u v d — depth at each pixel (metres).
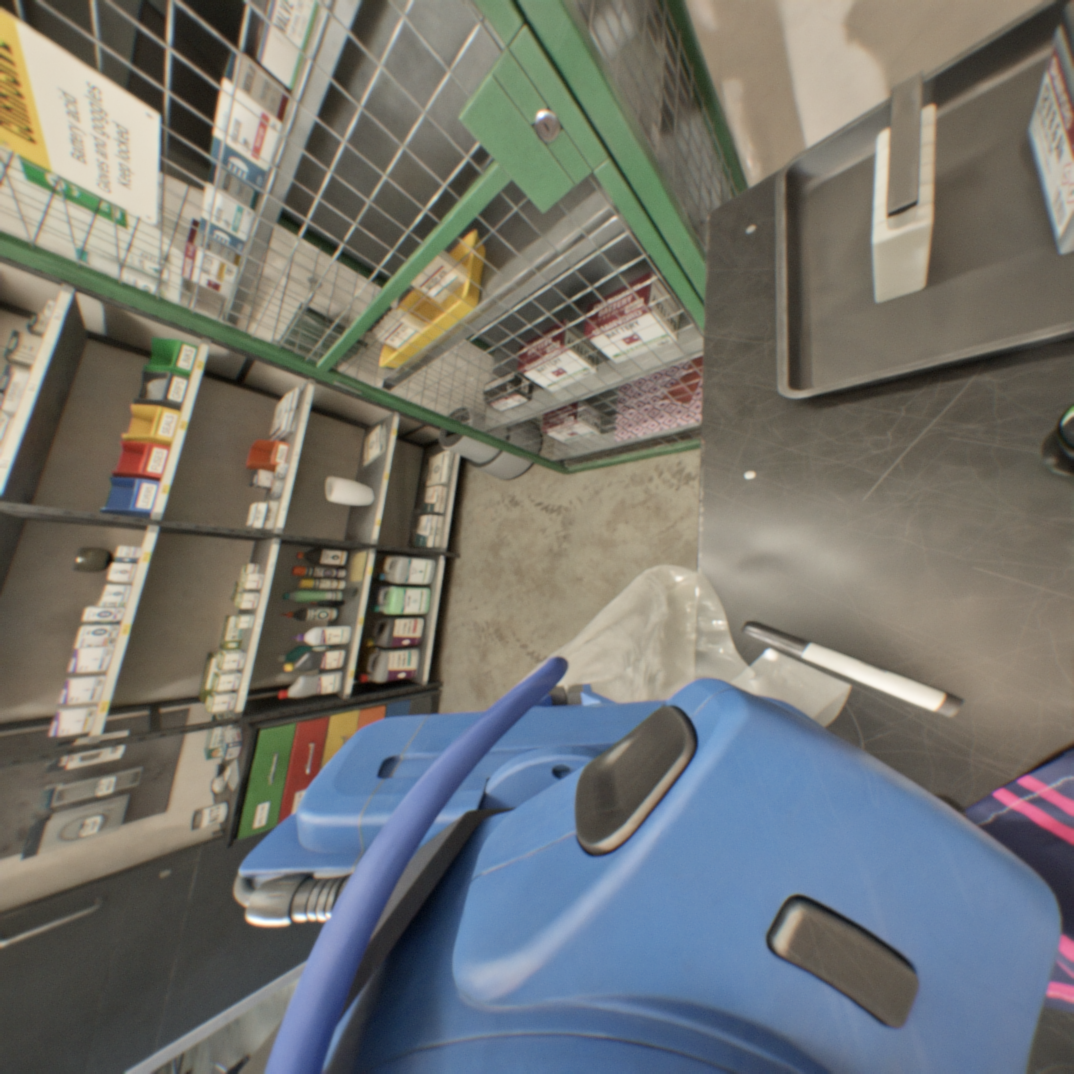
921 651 0.265
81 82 0.398
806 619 0.313
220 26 0.606
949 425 0.277
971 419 0.270
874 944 0.050
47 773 1.331
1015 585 0.242
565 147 0.429
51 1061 1.185
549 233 0.646
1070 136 0.223
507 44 0.349
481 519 2.128
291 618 1.904
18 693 1.302
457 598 2.140
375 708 1.782
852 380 0.295
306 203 0.892
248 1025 2.965
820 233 0.360
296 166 0.497
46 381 1.157
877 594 0.286
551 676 0.075
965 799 0.239
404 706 1.887
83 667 1.185
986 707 0.241
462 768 0.054
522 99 0.389
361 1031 0.051
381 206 0.889
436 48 0.617
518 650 1.733
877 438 0.304
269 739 1.476
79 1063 1.224
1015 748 0.230
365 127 0.732
